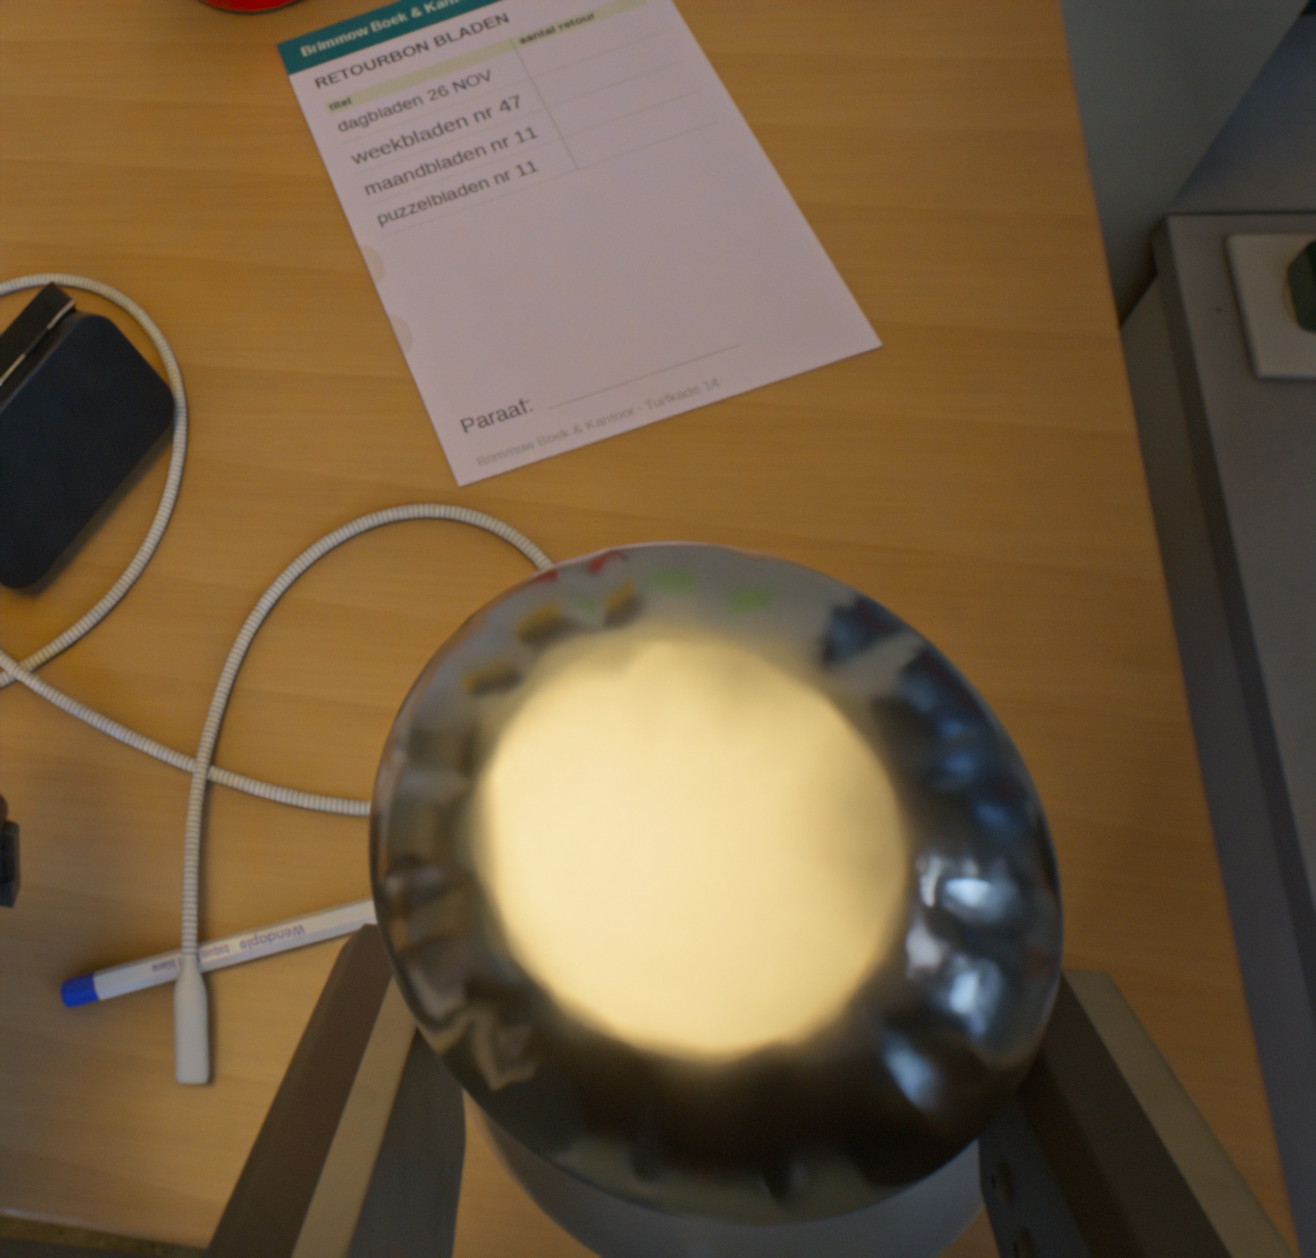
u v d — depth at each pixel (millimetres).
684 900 92
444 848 99
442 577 509
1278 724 718
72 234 606
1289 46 875
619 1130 91
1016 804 92
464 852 98
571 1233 172
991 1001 87
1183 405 823
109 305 586
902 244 531
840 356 516
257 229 589
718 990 90
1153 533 471
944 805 91
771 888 91
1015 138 541
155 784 496
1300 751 711
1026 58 555
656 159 566
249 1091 449
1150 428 864
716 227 548
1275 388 789
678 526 501
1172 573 833
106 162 619
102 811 496
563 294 548
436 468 528
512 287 554
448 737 102
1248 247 817
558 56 597
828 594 100
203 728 502
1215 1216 86
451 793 100
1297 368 782
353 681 499
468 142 587
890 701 94
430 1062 118
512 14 611
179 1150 445
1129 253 883
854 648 97
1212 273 824
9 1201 448
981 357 507
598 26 599
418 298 559
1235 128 859
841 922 89
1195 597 805
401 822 102
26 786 505
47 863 492
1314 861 690
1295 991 702
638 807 95
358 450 537
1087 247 517
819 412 509
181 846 485
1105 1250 86
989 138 543
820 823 92
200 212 598
